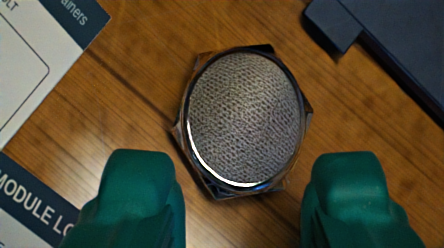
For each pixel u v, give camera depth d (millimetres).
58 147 295
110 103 297
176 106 298
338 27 291
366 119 302
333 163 215
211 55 285
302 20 304
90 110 297
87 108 297
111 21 300
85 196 294
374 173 212
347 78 303
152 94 298
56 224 291
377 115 302
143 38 300
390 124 302
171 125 298
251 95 274
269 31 303
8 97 293
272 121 275
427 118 303
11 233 290
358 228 207
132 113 297
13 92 293
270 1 304
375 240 205
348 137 301
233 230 295
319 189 215
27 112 293
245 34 302
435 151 303
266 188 280
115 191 212
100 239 207
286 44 303
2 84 293
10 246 289
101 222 212
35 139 294
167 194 216
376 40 292
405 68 291
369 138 302
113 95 298
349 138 301
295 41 303
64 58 295
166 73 299
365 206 211
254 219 296
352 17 292
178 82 299
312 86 302
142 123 297
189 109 280
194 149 278
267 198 297
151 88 299
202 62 284
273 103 276
